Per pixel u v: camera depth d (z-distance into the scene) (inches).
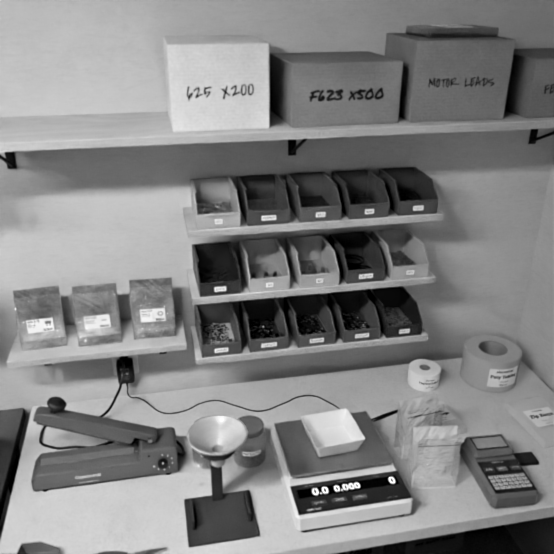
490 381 69.88
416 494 56.54
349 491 53.69
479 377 70.32
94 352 60.40
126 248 63.04
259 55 48.90
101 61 55.16
